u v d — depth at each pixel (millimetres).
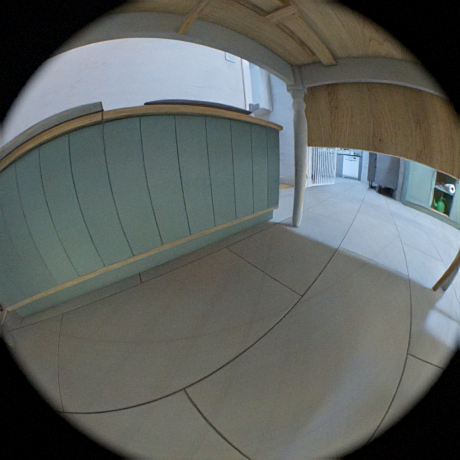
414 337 83
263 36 155
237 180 482
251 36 159
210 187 429
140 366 147
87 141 179
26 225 109
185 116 301
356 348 143
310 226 619
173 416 78
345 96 280
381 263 321
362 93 222
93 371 99
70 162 169
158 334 216
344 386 91
